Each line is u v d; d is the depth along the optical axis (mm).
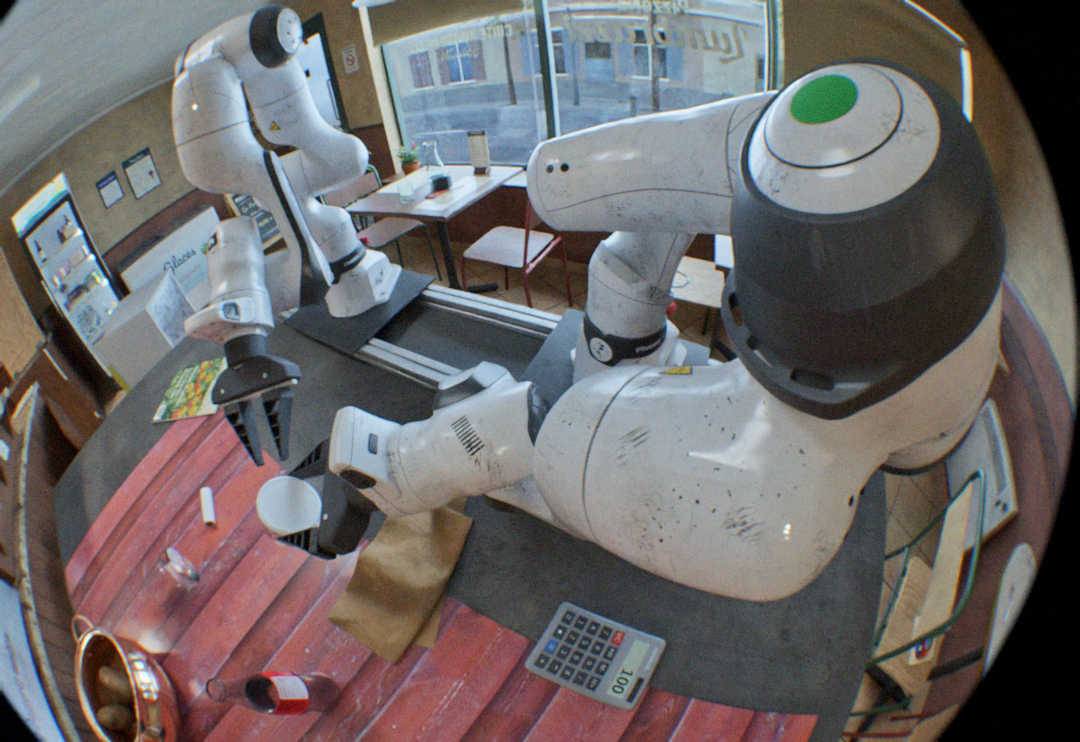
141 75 1436
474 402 321
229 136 333
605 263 419
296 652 352
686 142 204
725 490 102
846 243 50
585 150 289
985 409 456
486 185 1676
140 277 2148
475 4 1403
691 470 115
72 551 407
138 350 1250
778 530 84
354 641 370
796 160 60
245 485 565
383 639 363
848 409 61
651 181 251
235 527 501
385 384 713
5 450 436
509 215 2326
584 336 536
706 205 213
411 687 324
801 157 58
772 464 92
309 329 810
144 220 2395
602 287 427
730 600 340
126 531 476
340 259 737
